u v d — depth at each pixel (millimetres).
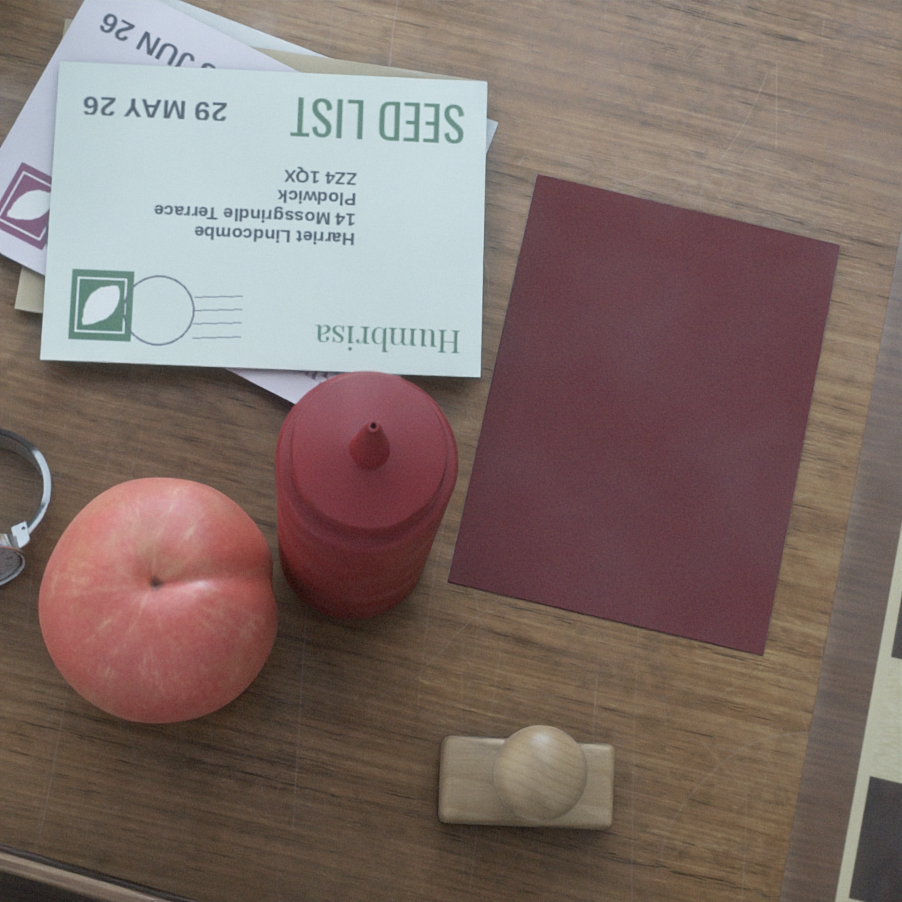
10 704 828
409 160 867
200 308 850
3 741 826
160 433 852
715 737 841
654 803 835
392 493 673
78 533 778
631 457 861
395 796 830
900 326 878
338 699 836
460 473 856
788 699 846
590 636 846
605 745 822
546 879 827
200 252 855
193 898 818
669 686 844
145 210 857
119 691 772
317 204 861
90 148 861
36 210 858
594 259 876
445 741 819
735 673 847
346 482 673
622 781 836
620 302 873
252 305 852
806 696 847
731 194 886
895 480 866
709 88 894
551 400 863
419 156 868
